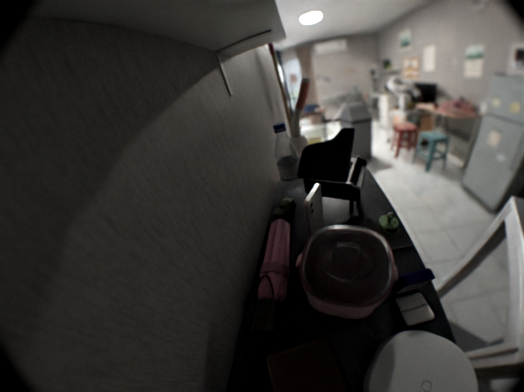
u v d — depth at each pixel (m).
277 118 0.848
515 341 0.076
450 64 1.311
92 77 0.081
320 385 0.131
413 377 0.094
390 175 1.794
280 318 0.202
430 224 1.102
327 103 4.246
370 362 0.134
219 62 0.280
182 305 0.154
